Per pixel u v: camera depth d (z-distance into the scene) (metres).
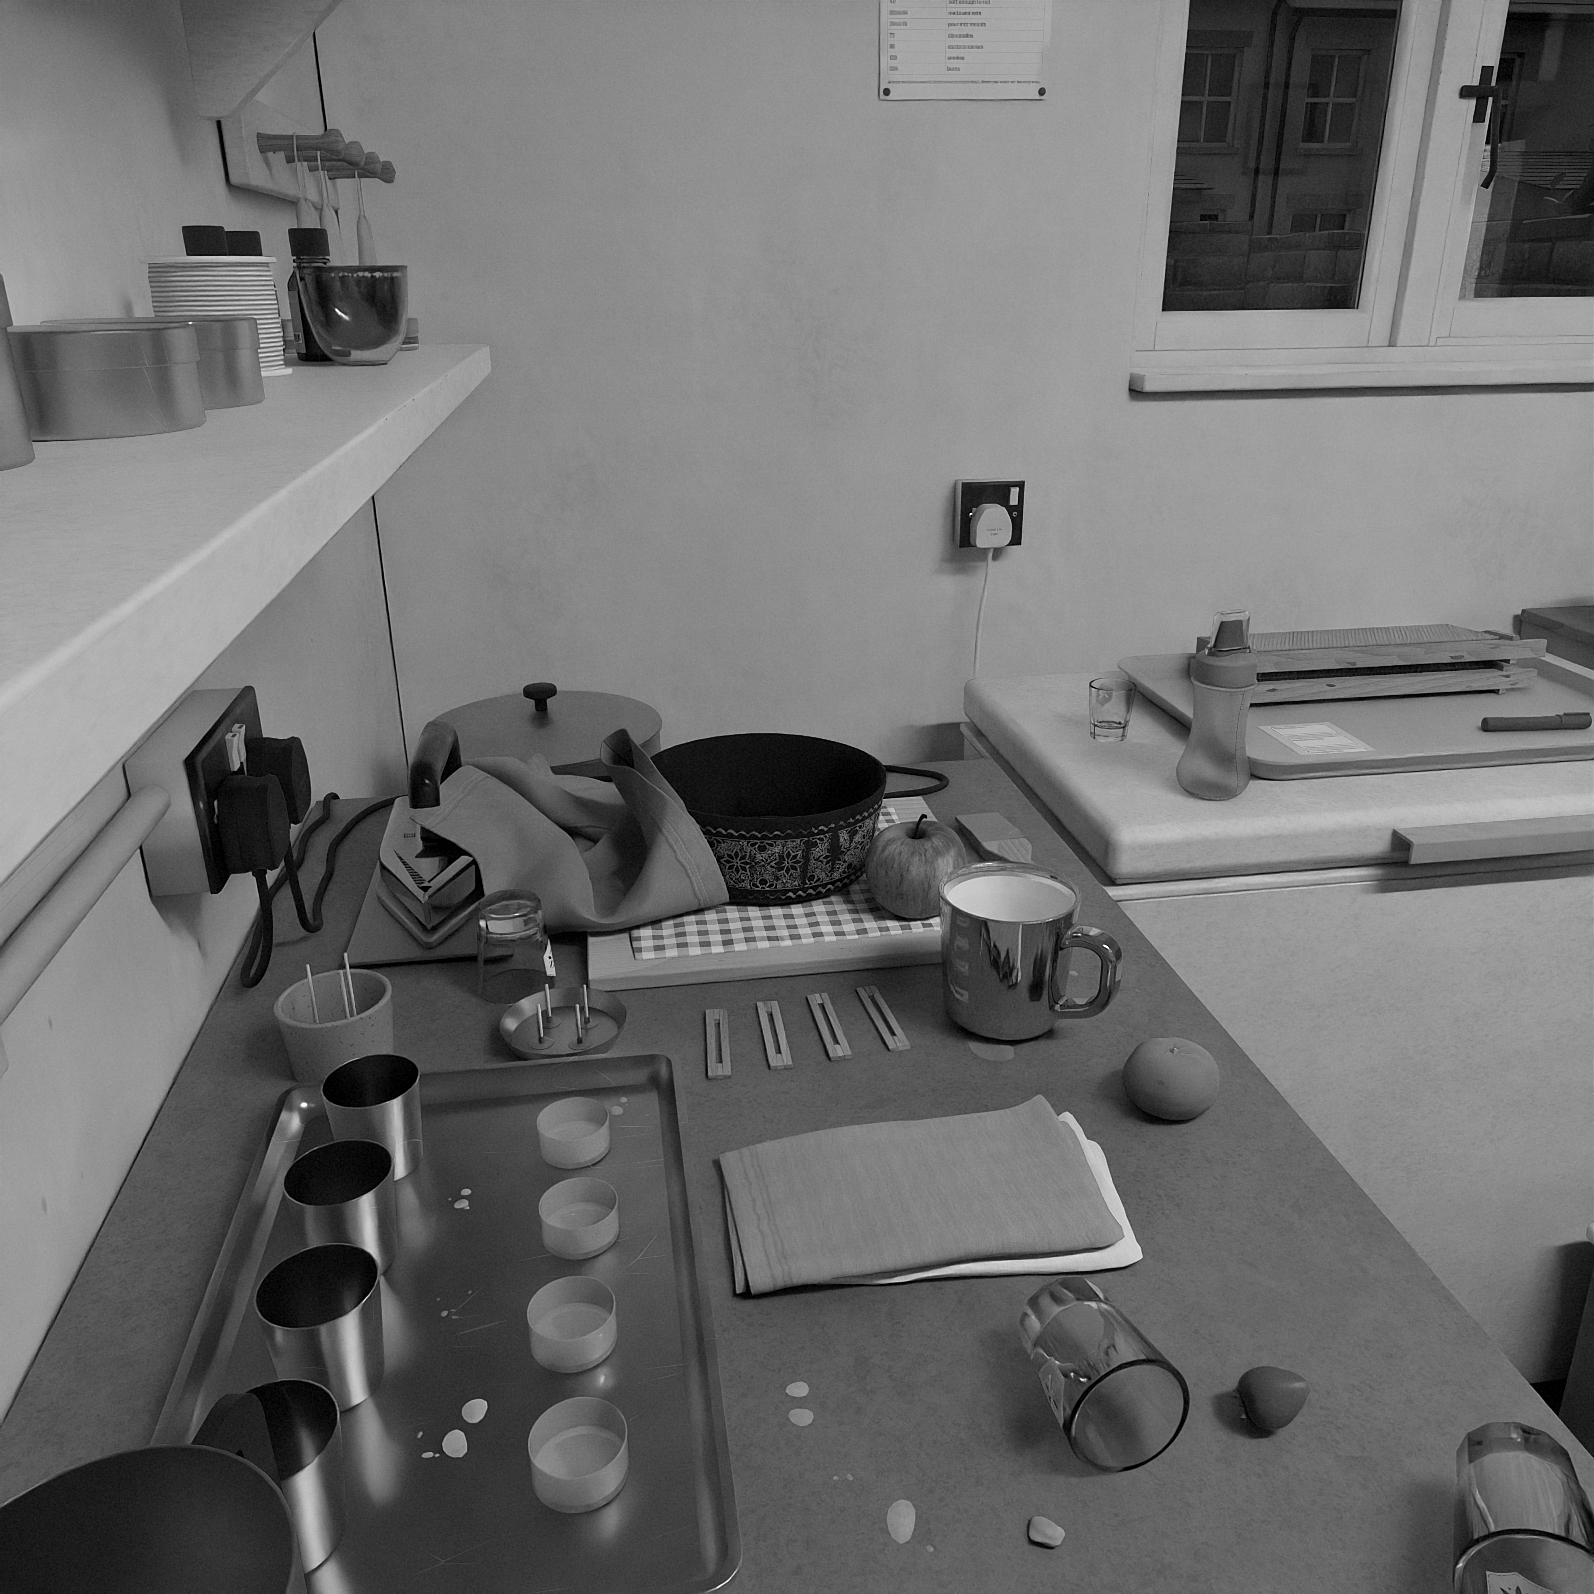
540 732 1.413
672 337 1.614
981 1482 0.514
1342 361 1.870
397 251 1.531
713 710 1.802
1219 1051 0.797
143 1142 0.733
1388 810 1.283
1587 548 1.921
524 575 1.693
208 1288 0.592
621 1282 0.612
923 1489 0.511
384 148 1.490
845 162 1.571
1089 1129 0.725
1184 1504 0.504
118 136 0.800
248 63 0.884
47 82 0.696
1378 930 1.327
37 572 0.230
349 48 1.450
